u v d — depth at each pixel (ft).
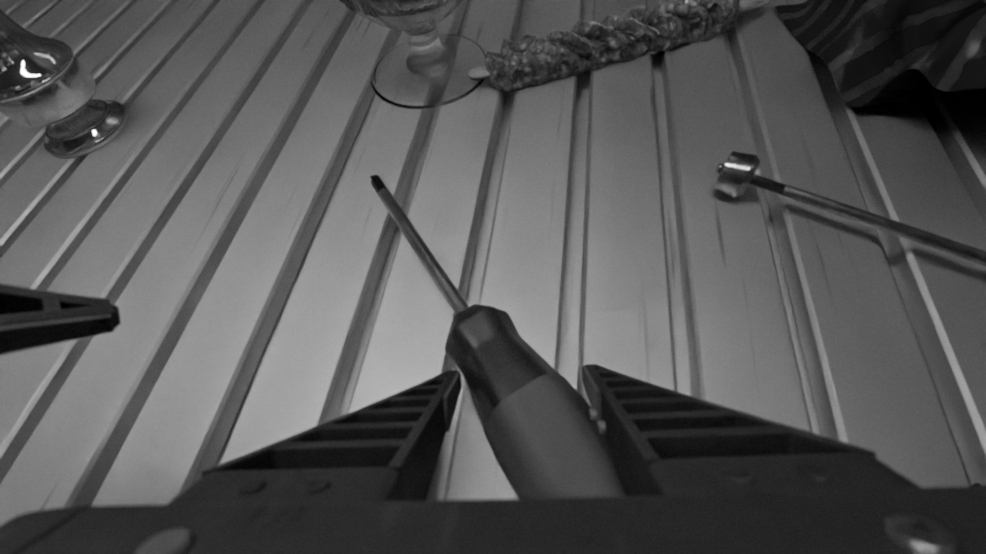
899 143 0.668
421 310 0.600
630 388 0.392
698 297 0.568
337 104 0.863
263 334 0.628
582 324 0.569
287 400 0.552
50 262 0.721
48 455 0.546
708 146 0.704
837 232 0.597
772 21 0.861
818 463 0.235
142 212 0.760
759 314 0.548
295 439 0.319
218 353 0.598
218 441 0.556
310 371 0.570
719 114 0.740
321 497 0.235
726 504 0.175
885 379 0.492
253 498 0.238
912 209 0.604
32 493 0.523
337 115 0.844
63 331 0.309
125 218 0.756
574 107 0.791
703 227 0.624
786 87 0.758
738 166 0.600
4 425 0.574
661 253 0.609
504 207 0.681
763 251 0.594
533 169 0.717
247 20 1.113
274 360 0.583
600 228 0.641
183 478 0.514
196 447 0.532
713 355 0.527
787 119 0.718
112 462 0.562
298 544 0.168
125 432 0.577
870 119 0.700
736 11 0.825
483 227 0.715
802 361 0.551
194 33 1.077
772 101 0.743
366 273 0.642
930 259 0.562
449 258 0.641
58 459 0.542
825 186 0.640
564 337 0.601
